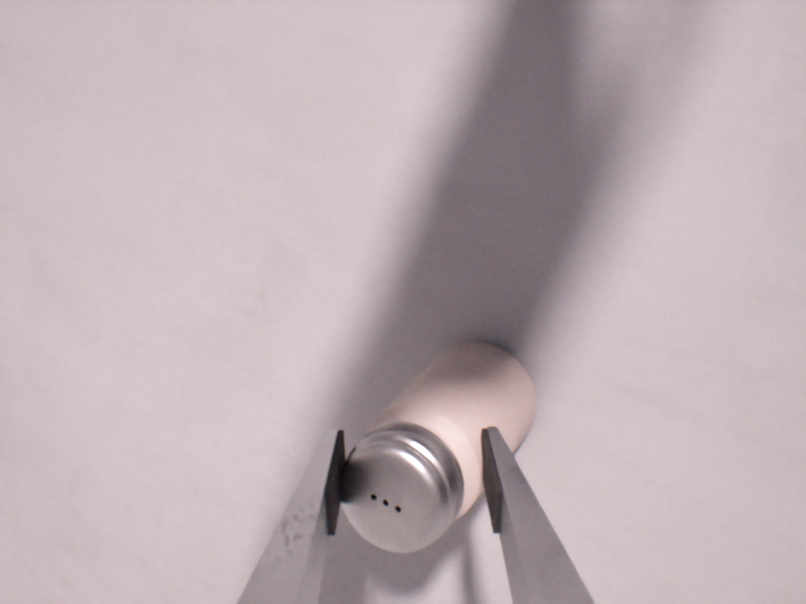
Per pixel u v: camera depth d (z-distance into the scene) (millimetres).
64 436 403
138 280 346
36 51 354
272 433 320
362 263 279
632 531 243
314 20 269
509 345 254
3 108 376
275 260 301
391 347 279
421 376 221
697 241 216
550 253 240
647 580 244
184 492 359
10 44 363
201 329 331
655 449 234
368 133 267
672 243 220
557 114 230
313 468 162
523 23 230
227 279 316
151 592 389
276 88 284
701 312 219
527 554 128
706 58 205
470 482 179
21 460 431
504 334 254
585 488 249
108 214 349
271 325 308
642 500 240
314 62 273
